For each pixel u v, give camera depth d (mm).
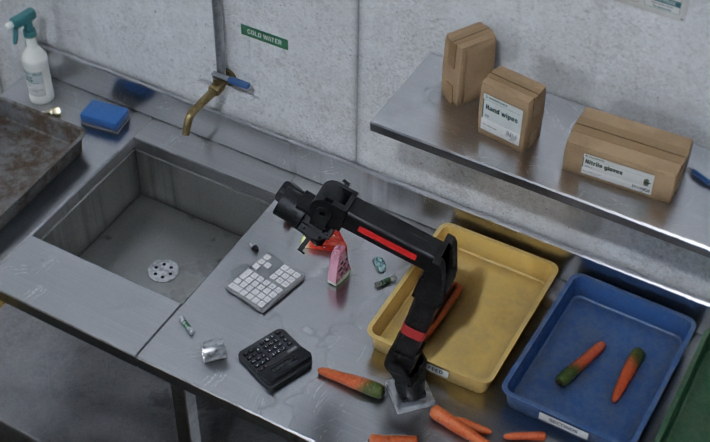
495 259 3040
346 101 3040
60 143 3338
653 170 2431
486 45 2596
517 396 2696
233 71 3176
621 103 2634
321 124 3133
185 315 2928
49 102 3463
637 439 2619
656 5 2445
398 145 3043
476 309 2942
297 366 2813
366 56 2916
